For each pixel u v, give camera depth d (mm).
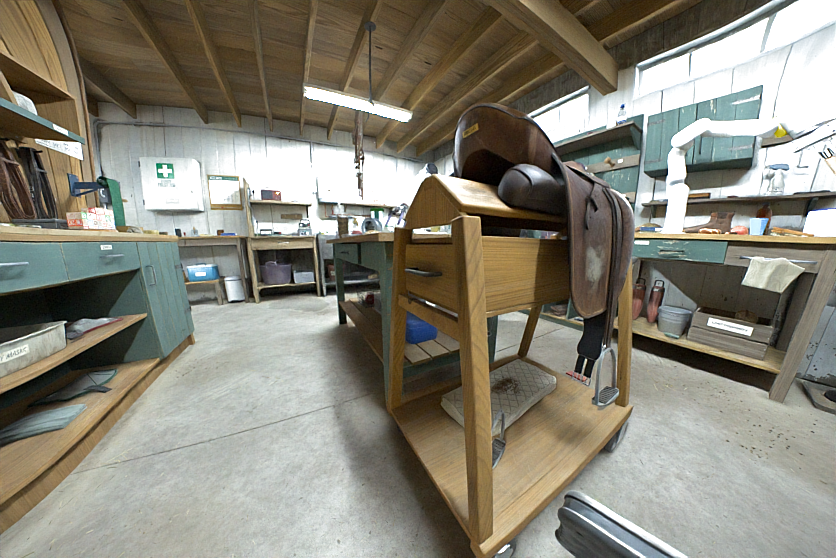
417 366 1022
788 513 482
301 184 3251
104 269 812
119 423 809
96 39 1318
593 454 597
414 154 4036
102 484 561
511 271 434
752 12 1011
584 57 1398
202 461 704
